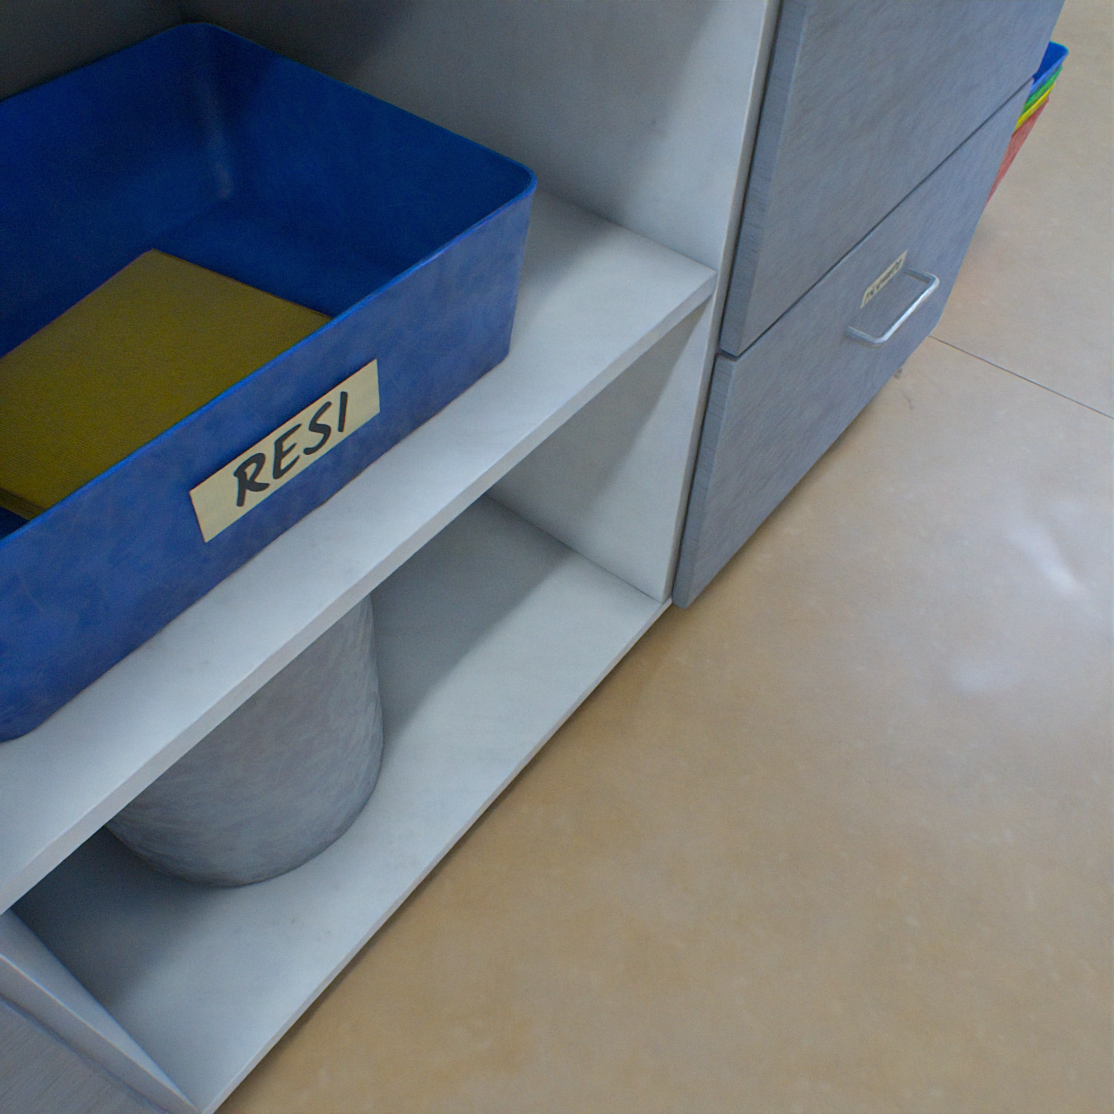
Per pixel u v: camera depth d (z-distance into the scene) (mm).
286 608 521
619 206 731
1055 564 1189
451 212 621
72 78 624
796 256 757
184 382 586
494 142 770
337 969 799
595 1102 825
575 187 746
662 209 707
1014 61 970
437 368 581
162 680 493
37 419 564
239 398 455
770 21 585
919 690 1077
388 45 778
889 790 1004
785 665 1093
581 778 1004
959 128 934
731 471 904
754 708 1059
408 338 539
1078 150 1772
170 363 596
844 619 1132
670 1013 869
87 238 677
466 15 711
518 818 977
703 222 692
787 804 992
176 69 675
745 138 636
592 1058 846
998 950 909
